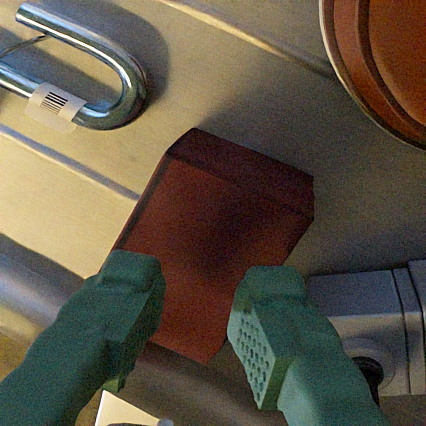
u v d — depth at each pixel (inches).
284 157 9.24
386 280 8.69
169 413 10.35
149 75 9.30
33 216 11.06
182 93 9.49
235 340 7.05
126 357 6.13
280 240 7.52
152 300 7.00
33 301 10.90
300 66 8.76
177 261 8.10
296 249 9.60
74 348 5.91
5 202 11.17
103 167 10.31
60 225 10.92
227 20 8.86
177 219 7.91
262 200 7.42
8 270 11.22
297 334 6.08
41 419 4.97
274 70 8.91
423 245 8.88
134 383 10.43
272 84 8.98
